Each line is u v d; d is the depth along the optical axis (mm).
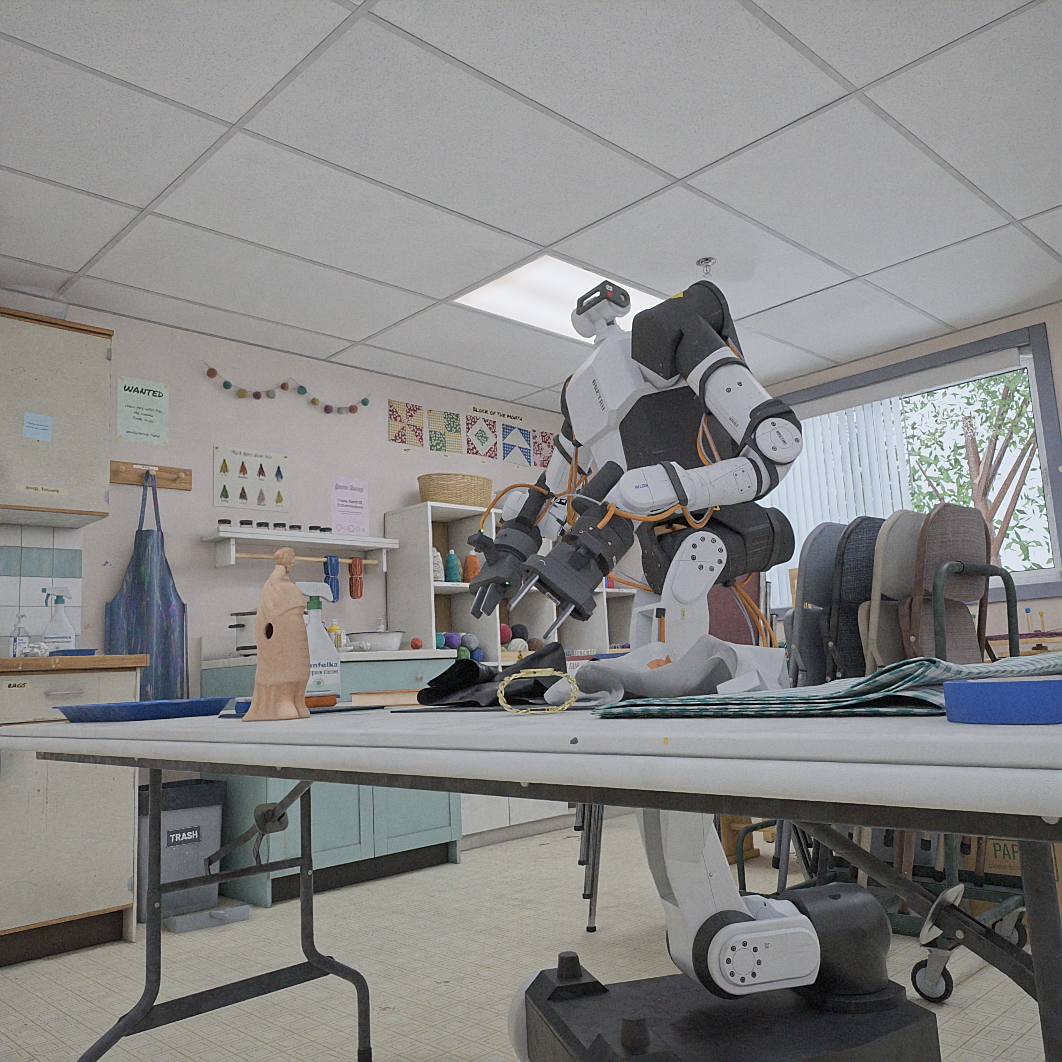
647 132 2750
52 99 2456
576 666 1590
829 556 2526
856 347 4754
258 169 2836
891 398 4837
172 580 3816
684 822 1616
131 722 1499
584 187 3040
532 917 3044
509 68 2428
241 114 2561
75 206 2999
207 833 3431
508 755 735
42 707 2912
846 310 4238
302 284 3662
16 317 3273
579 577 1354
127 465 3782
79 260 3368
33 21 2173
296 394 4403
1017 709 535
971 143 2903
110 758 1449
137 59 2320
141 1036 2177
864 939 1674
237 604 4044
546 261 3576
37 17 2161
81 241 3229
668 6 2234
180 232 3199
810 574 2491
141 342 3916
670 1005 1711
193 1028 2210
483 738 762
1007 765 479
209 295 3719
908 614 2290
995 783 476
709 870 1647
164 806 3324
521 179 2969
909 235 3516
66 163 2752
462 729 788
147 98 2473
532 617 4985
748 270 3753
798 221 3356
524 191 3045
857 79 2552
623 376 1672
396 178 2928
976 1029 1965
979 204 3304
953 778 491
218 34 2246
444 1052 1987
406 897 3418
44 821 2870
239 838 1762
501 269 3620
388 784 938
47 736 1503
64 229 3141
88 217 3071
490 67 2421
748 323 4337
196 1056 2040
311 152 2761
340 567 4433
